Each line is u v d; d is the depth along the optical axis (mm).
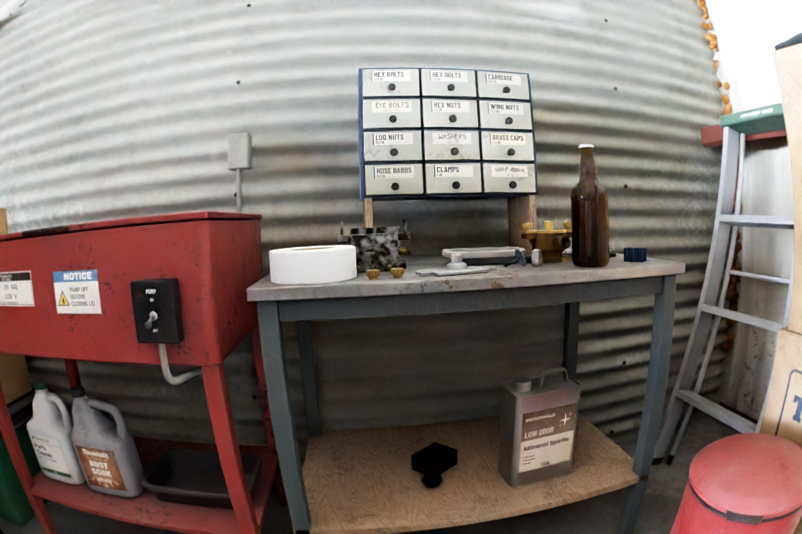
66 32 1073
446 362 1343
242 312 918
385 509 849
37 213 1124
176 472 984
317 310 739
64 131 1116
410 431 1239
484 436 1180
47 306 662
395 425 1344
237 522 811
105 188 1152
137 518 741
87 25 1086
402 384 1337
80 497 747
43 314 661
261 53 1197
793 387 627
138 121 1149
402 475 994
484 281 743
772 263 1231
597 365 1407
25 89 1064
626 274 778
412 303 757
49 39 1062
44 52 1061
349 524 791
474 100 1052
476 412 1377
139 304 662
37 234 645
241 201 1166
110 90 1124
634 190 1368
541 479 916
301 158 1245
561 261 913
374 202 1281
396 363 1329
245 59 1179
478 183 1070
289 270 727
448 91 1042
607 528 983
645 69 1353
